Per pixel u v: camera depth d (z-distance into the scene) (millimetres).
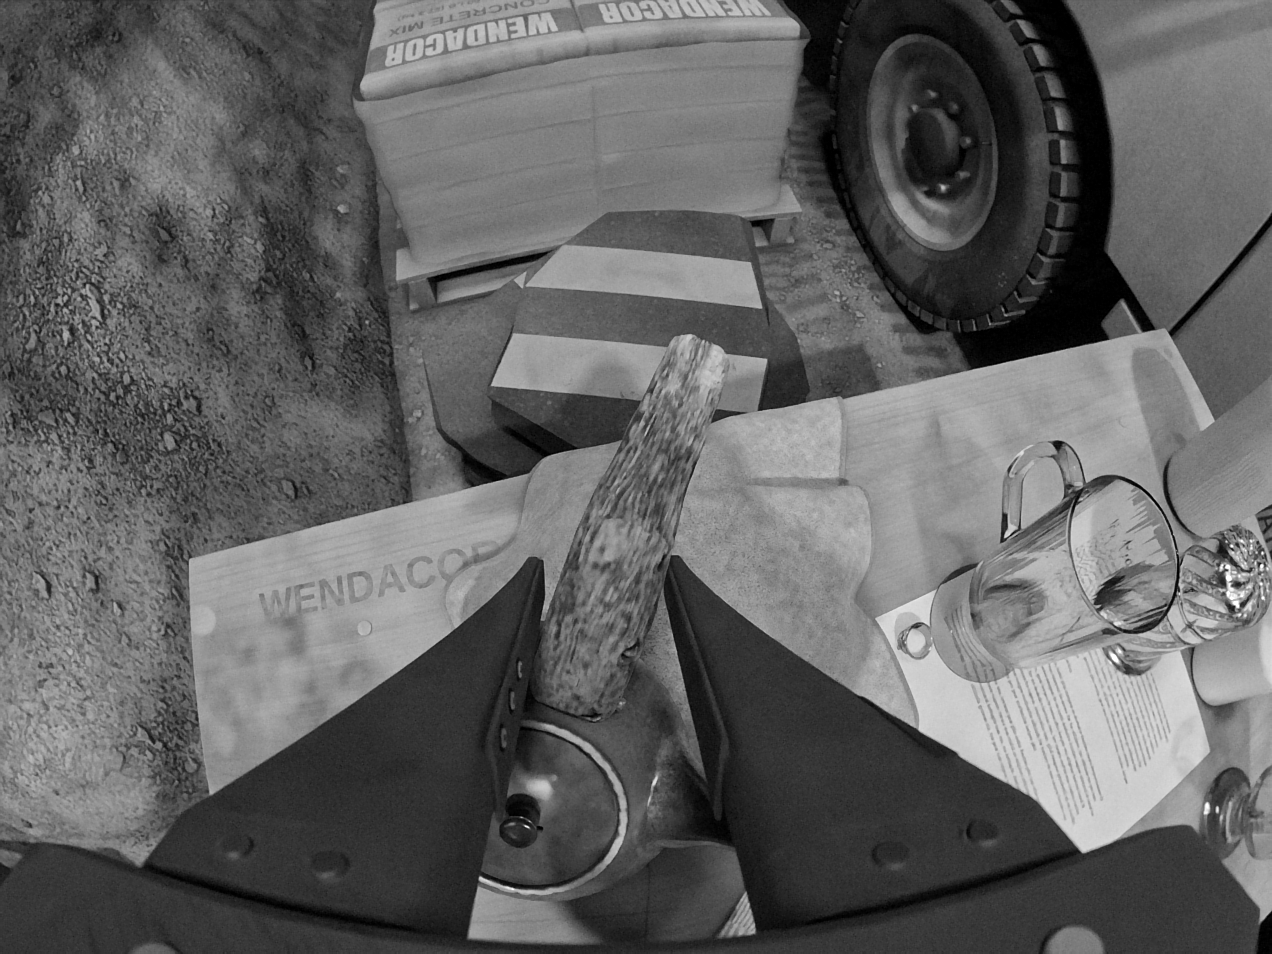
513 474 823
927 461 377
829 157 1624
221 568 358
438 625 344
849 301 1412
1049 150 764
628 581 150
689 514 299
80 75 695
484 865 167
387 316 1414
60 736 521
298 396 1090
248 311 1034
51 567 579
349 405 1189
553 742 171
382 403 1267
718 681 106
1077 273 906
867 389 1318
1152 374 404
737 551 292
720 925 277
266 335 1062
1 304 561
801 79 1795
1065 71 705
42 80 603
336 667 334
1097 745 299
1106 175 766
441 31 956
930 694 321
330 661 336
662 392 156
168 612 721
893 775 73
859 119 1276
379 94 925
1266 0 264
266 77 1322
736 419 377
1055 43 695
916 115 1085
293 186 1302
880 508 366
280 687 329
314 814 64
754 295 1044
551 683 166
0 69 494
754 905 65
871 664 325
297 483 1021
